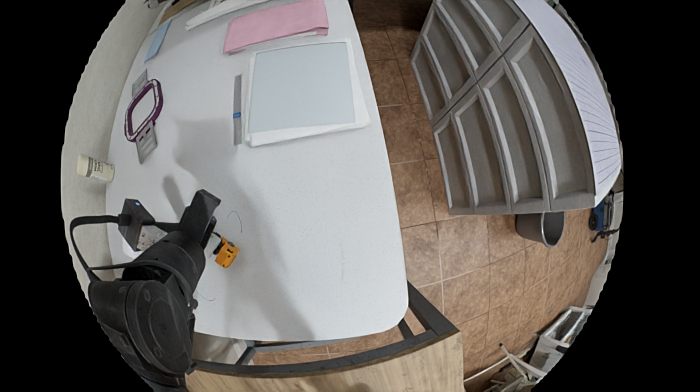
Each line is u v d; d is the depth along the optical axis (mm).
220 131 345
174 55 380
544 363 508
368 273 311
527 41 333
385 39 1220
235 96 354
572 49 285
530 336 895
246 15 365
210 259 311
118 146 344
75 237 159
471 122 761
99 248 276
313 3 357
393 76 1173
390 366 259
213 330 290
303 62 352
